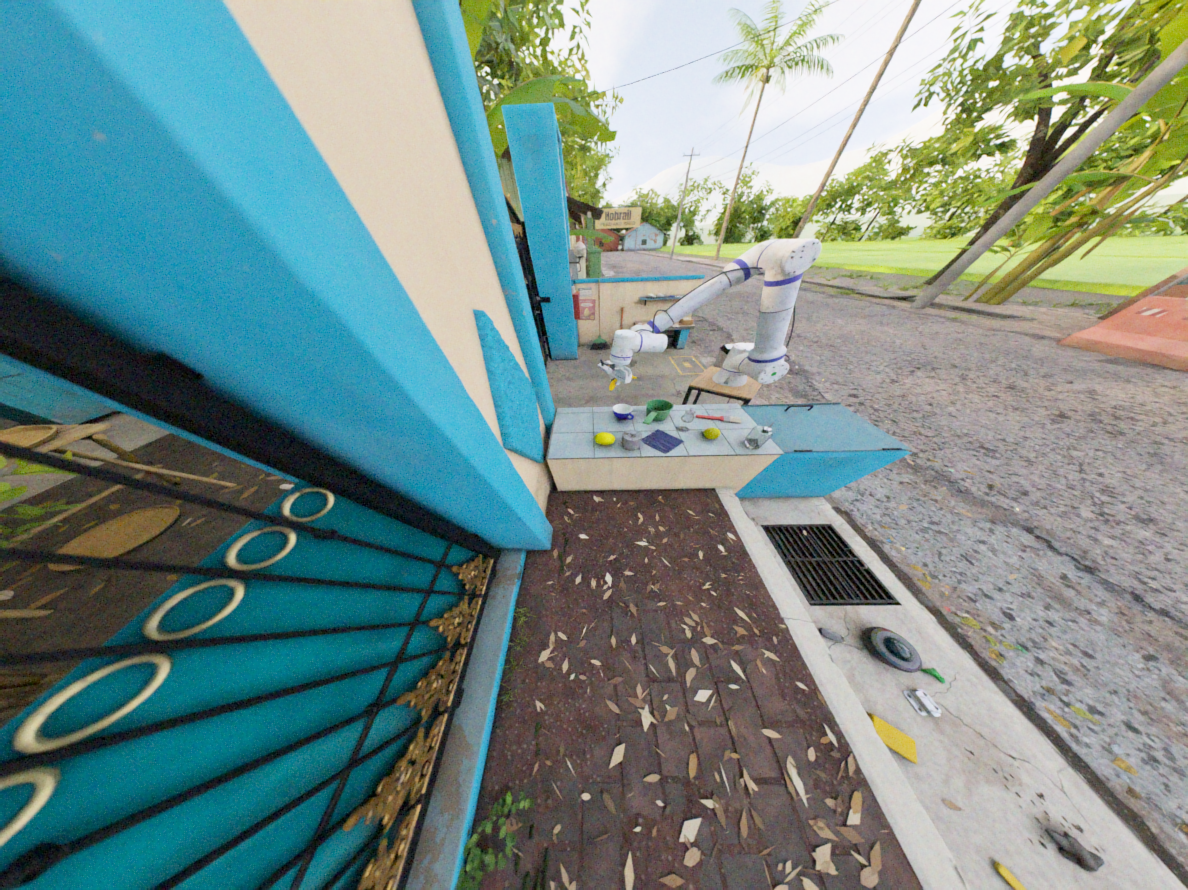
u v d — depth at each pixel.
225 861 0.280
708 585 0.944
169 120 0.127
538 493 1.091
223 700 0.282
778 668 0.758
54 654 0.189
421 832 0.540
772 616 0.861
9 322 0.172
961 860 0.599
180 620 0.256
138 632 0.232
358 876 0.423
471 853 0.530
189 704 0.259
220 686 0.280
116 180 0.143
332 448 0.383
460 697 0.691
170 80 0.128
